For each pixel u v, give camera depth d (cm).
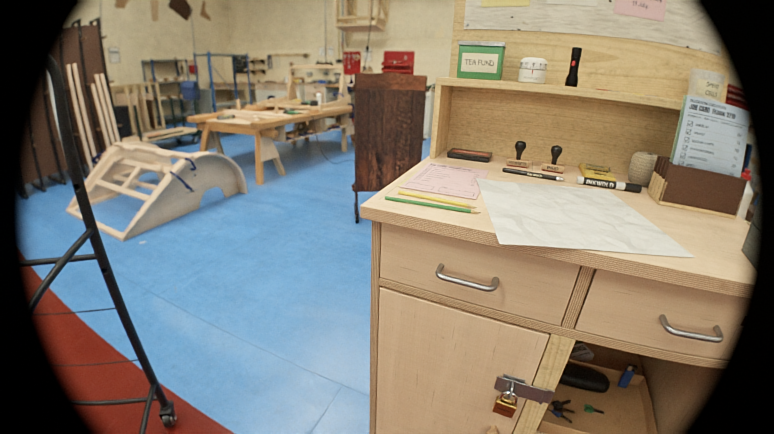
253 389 122.3
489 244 47.4
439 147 87.7
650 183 64.9
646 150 75.4
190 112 767.1
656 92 70.2
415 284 58.3
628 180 74.3
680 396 58.4
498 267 50.7
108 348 132.0
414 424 73.0
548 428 65.6
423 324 60.9
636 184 65.2
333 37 702.1
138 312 156.4
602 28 70.2
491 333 55.5
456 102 90.6
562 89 67.9
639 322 44.4
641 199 62.0
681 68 65.9
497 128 88.6
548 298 49.1
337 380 129.0
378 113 241.4
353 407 118.0
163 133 493.0
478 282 53.0
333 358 139.5
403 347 65.1
